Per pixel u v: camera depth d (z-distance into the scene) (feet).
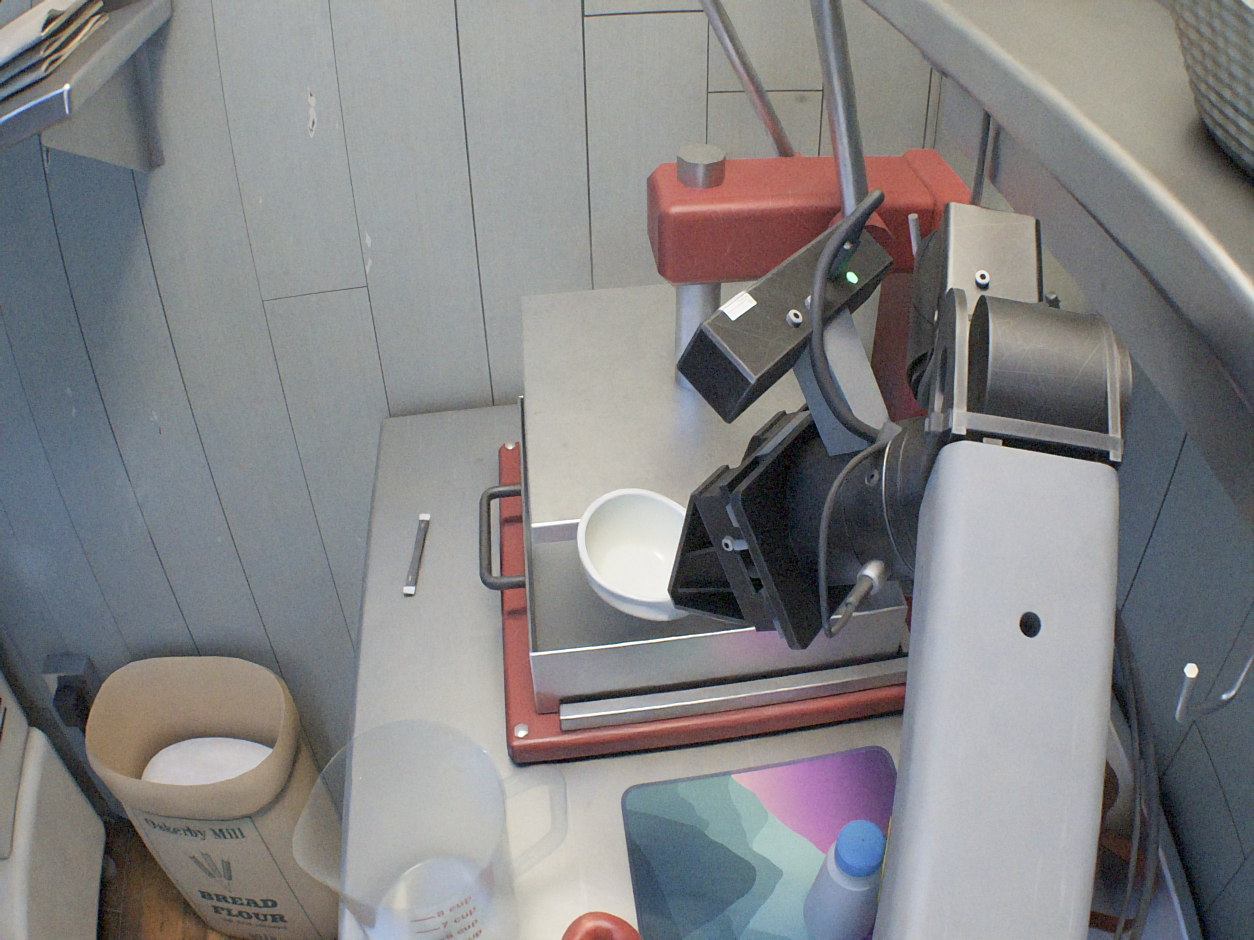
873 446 1.238
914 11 1.540
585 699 2.732
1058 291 2.754
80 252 3.313
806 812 2.604
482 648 3.056
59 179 3.098
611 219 3.646
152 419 3.849
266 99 3.133
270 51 3.027
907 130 3.560
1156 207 0.934
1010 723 0.774
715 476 1.436
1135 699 1.062
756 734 2.809
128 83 2.854
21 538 4.104
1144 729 1.063
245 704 4.806
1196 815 2.059
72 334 3.521
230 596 4.524
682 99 3.390
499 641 3.077
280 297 3.623
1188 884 2.050
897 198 2.403
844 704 2.777
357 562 4.501
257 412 3.921
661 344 2.933
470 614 3.160
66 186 3.126
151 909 5.188
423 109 3.272
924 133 3.574
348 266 3.595
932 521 0.880
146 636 4.617
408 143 3.340
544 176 3.502
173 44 2.915
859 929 2.250
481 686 2.946
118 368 3.667
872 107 3.488
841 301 1.279
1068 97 1.124
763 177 2.446
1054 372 0.882
